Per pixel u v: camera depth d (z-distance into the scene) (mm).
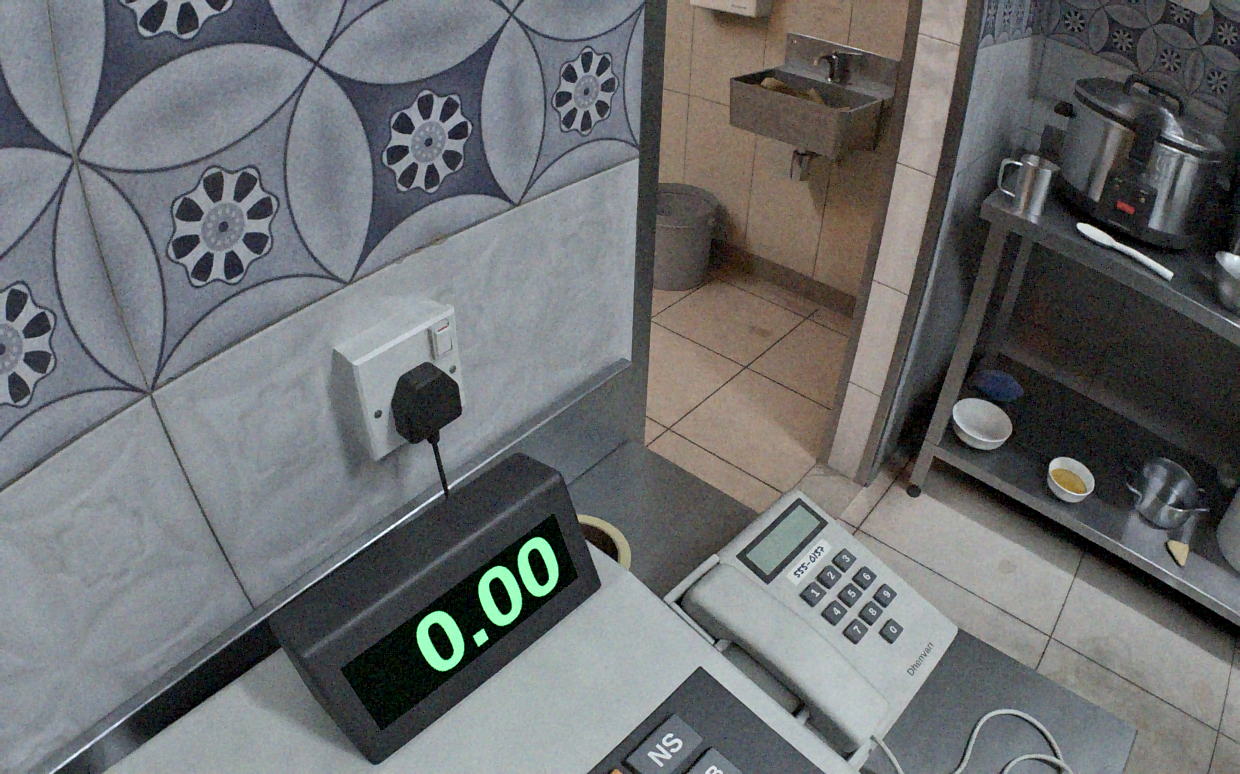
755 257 2809
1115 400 2074
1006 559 1821
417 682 347
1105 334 2005
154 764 310
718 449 2127
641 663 404
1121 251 1311
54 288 297
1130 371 1994
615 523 716
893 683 551
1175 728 1369
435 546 358
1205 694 1429
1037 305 2132
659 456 788
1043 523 1919
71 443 338
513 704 373
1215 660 1505
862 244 2473
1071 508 1691
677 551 692
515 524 381
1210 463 1897
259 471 466
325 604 329
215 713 343
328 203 423
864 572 611
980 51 1297
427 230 496
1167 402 1938
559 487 399
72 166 278
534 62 496
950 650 605
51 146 263
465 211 516
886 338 1753
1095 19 1553
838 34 2120
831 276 2625
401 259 490
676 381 2357
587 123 569
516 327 618
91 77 264
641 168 647
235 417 433
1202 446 1898
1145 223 1287
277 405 458
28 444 313
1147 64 1514
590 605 421
